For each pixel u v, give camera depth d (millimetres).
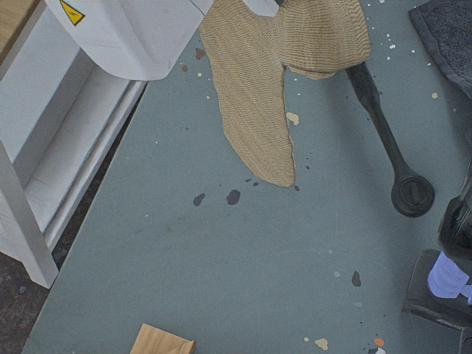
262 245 1050
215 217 1057
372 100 1061
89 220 1055
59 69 1704
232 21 762
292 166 877
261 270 1042
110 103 1797
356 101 1094
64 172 1762
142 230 1053
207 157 1075
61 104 1744
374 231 1055
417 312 1006
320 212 1060
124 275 1039
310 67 703
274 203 1062
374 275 1042
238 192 1065
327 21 703
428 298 994
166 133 1082
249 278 1040
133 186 1065
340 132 1084
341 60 732
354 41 776
